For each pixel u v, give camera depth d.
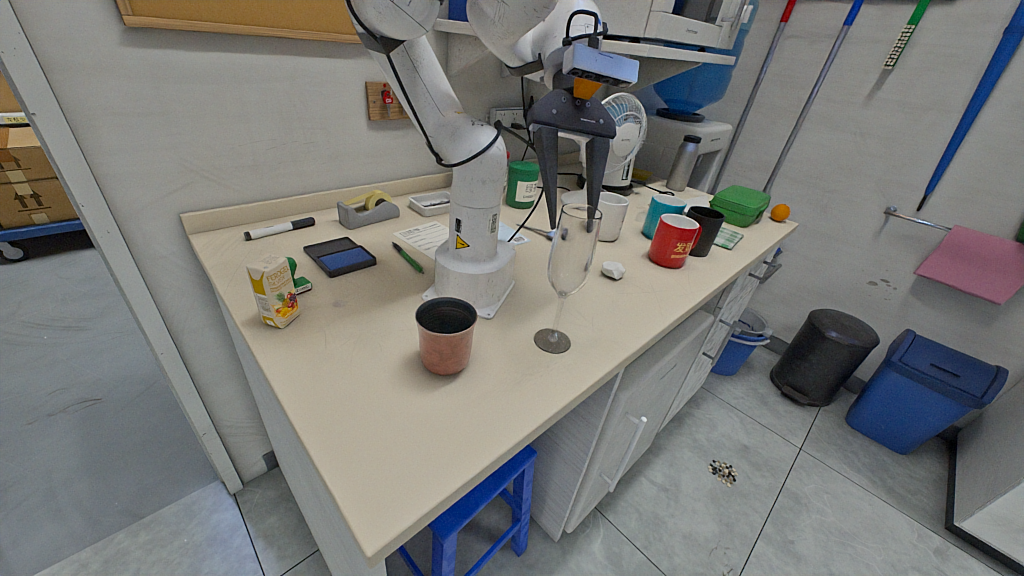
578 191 1.121
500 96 1.131
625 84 0.477
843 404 1.699
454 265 0.621
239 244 0.752
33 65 0.546
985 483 1.205
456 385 0.513
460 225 0.589
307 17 0.731
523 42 0.544
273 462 1.193
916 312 1.529
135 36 0.605
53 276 1.870
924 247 1.457
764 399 1.674
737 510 1.249
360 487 0.390
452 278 0.618
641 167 1.563
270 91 0.754
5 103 2.069
